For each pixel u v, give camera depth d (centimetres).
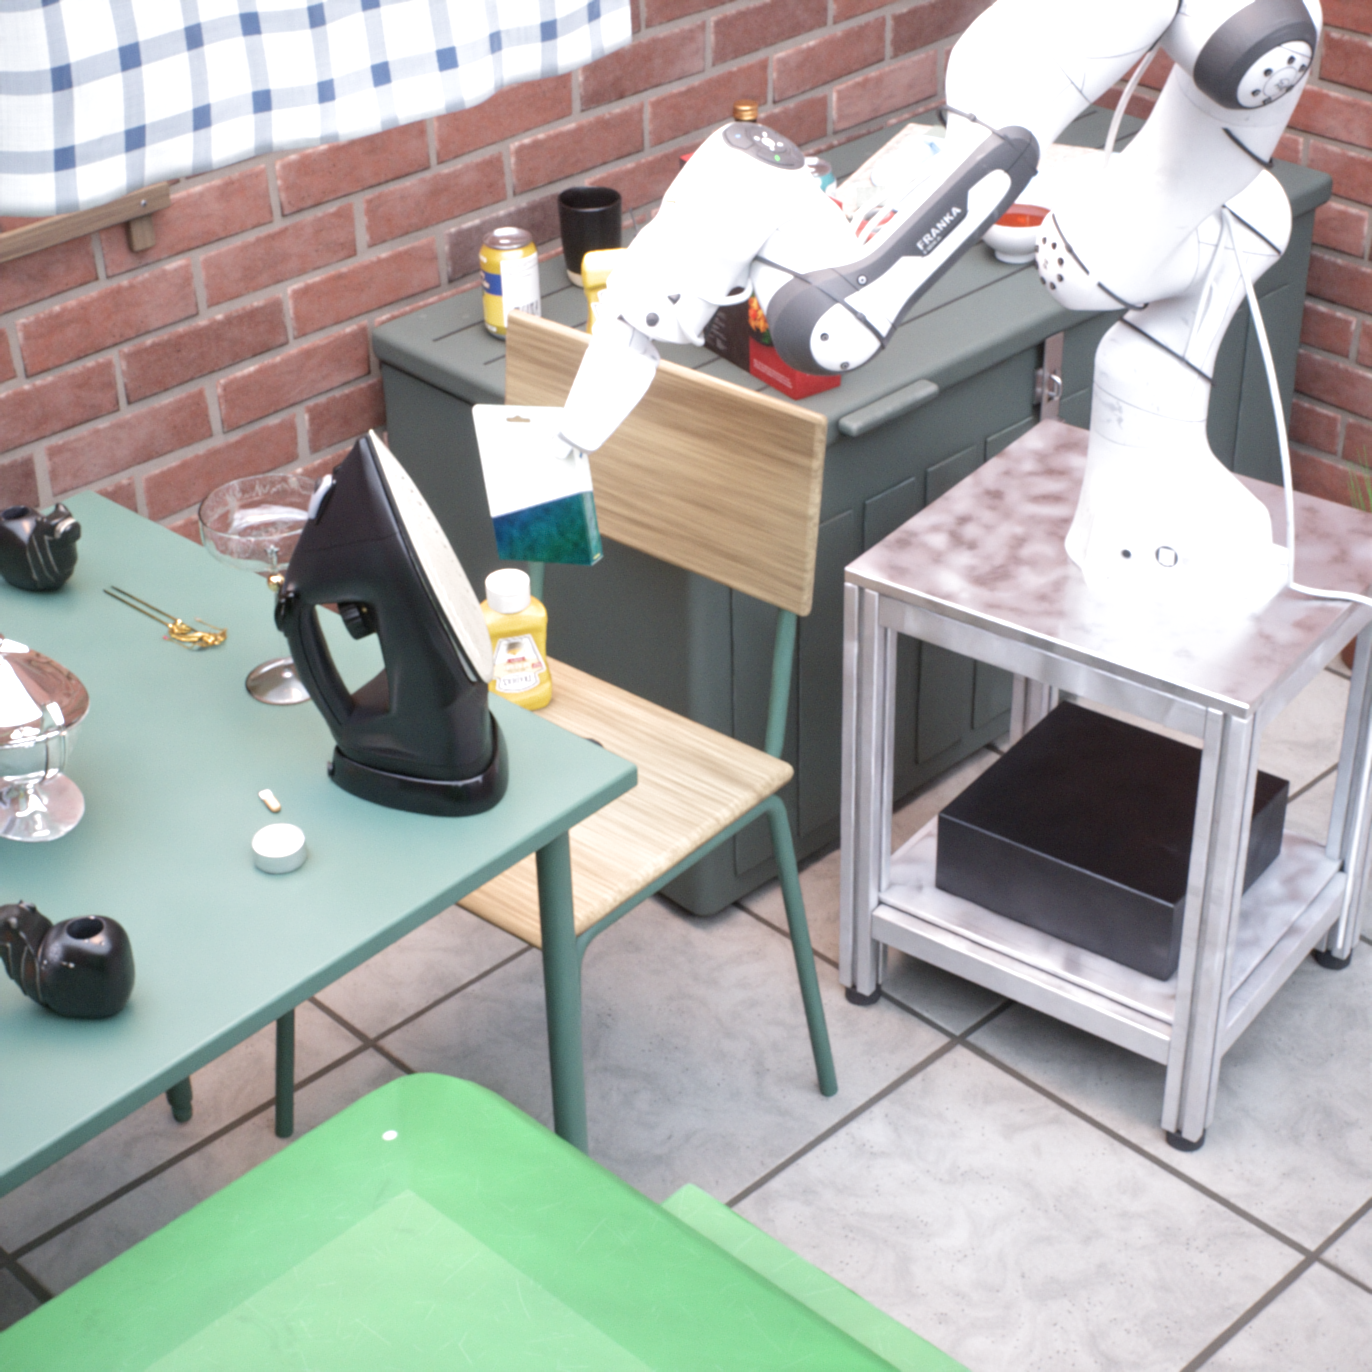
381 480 173.5
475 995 278.2
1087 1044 268.9
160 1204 251.8
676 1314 102.7
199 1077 268.1
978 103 193.4
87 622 209.1
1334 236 333.4
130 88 98.6
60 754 178.2
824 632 279.1
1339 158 328.0
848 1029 272.1
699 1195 112.8
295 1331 101.7
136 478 274.3
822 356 196.7
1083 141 329.7
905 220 193.9
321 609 210.0
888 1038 270.7
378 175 281.5
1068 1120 259.1
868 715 253.4
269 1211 108.5
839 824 297.0
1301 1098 261.0
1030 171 194.7
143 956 171.3
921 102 344.7
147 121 99.9
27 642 206.6
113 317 263.5
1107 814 262.0
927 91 344.4
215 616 209.4
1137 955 254.7
